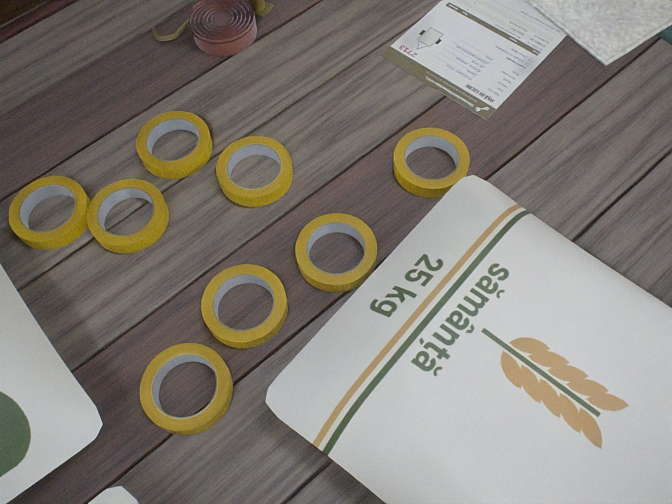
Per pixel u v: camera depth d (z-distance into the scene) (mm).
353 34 1066
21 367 700
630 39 1045
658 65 1023
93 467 745
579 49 1042
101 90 1018
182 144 964
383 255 869
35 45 1069
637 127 965
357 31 1069
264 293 846
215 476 738
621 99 991
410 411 644
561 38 1052
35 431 679
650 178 921
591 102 989
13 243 889
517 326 683
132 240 859
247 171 938
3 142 973
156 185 930
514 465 616
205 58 1046
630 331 678
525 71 1019
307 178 931
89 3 1115
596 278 709
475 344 674
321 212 903
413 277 738
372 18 1083
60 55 1057
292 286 850
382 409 650
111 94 1014
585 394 647
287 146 959
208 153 943
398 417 644
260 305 838
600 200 905
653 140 953
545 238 745
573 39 1050
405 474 636
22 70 1043
